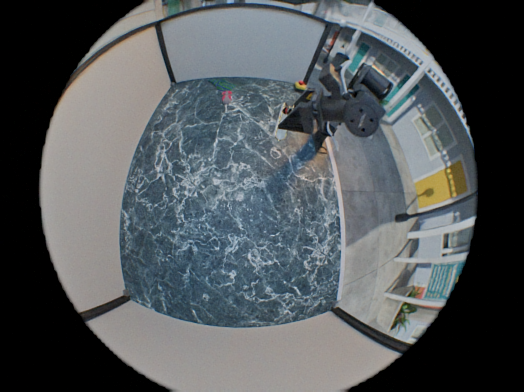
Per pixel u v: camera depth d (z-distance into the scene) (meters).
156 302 0.313
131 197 0.430
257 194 0.509
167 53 0.406
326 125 0.495
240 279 0.411
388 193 1.748
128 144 0.429
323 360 0.108
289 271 0.438
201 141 0.547
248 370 0.108
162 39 0.271
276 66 0.656
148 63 0.326
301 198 0.526
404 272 1.307
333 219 0.517
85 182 0.182
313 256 0.464
